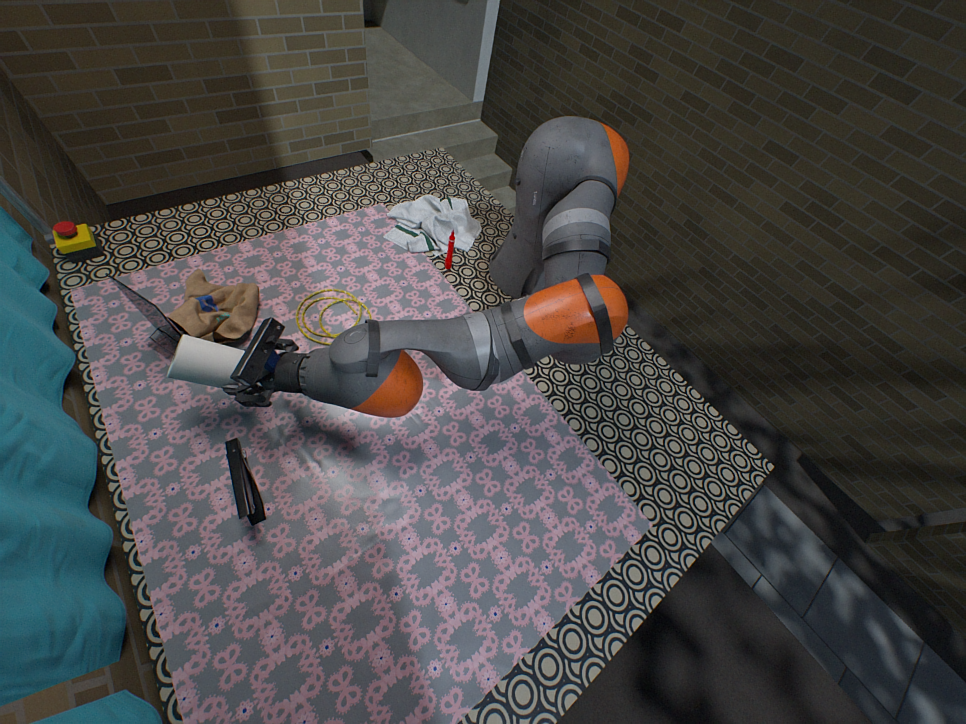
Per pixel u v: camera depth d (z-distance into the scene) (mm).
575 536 754
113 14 1535
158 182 2060
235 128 2085
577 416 905
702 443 917
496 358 612
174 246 1002
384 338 578
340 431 798
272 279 990
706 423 951
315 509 710
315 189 1216
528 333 603
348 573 662
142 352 826
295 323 927
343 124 2418
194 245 1014
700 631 1335
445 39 3224
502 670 621
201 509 681
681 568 752
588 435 882
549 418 890
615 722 1164
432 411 855
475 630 645
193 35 1717
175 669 563
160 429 745
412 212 1207
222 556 648
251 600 621
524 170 833
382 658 606
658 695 1217
